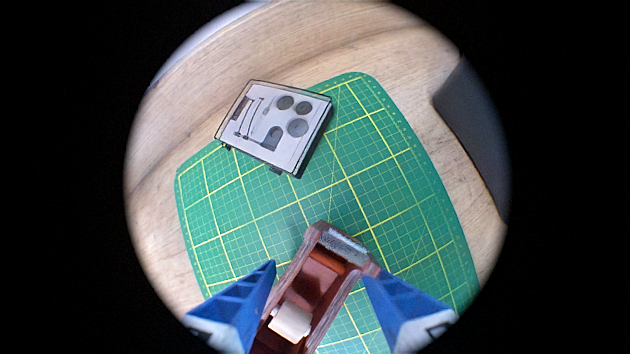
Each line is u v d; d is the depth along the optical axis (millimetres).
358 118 148
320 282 123
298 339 76
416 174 132
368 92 152
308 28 133
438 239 119
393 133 141
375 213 132
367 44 167
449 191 126
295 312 88
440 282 112
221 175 161
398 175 134
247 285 71
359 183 138
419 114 142
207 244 151
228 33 103
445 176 129
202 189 163
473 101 90
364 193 136
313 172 146
